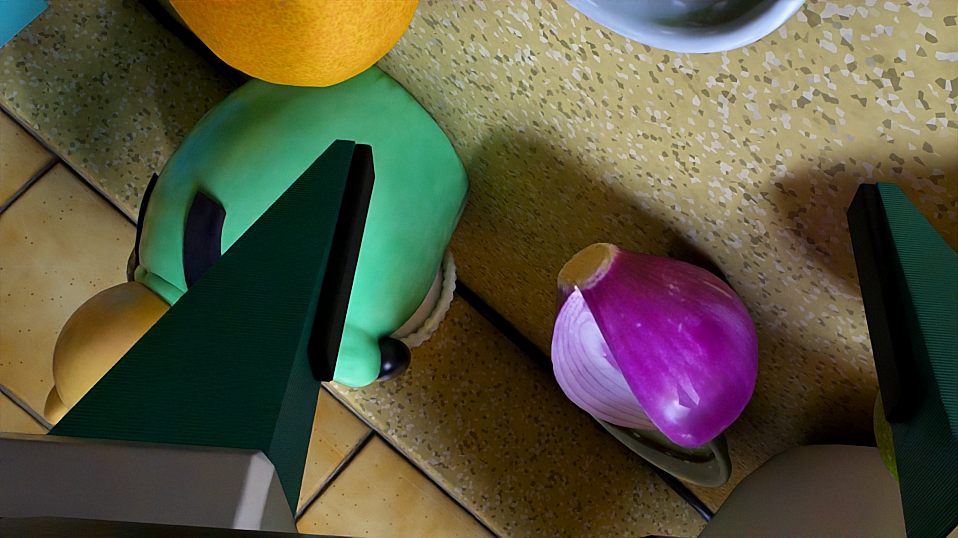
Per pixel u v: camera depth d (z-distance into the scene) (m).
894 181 0.222
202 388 0.086
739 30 0.182
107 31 0.473
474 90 0.324
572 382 0.324
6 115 0.479
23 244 0.477
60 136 0.464
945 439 0.089
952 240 0.225
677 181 0.285
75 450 0.078
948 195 0.214
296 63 0.244
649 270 0.288
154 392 0.085
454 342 0.516
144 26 0.479
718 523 0.348
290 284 0.095
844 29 0.195
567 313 0.298
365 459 0.520
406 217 0.356
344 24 0.231
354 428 0.520
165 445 0.080
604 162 0.305
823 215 0.250
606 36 0.251
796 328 0.308
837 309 0.282
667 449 0.452
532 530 0.522
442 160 0.369
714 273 0.315
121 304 0.344
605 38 0.252
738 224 0.281
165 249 0.345
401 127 0.355
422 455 0.507
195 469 0.078
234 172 0.336
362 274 0.349
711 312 0.284
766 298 0.305
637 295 0.281
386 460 0.523
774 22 0.174
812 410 0.349
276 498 0.082
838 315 0.285
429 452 0.508
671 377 0.279
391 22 0.245
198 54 0.486
